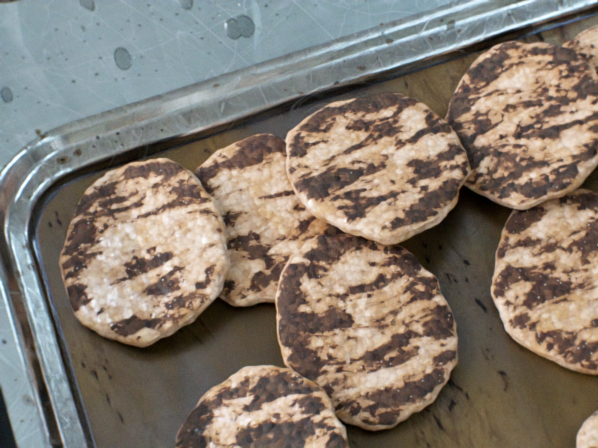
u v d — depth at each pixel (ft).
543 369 3.236
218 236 3.306
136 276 3.311
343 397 3.178
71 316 3.349
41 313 3.316
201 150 3.513
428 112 3.439
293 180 3.349
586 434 3.108
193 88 3.494
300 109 3.546
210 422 3.165
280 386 3.153
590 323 3.229
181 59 3.525
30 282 3.349
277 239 3.359
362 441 3.189
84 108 3.481
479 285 3.329
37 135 3.457
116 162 3.500
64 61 3.540
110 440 3.220
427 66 3.576
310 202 3.308
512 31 3.580
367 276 3.269
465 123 3.449
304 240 3.352
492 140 3.411
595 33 3.546
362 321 3.234
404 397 3.181
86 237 3.375
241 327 3.316
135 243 3.341
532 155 3.366
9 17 3.602
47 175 3.464
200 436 3.160
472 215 3.403
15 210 3.426
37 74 3.528
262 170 3.433
